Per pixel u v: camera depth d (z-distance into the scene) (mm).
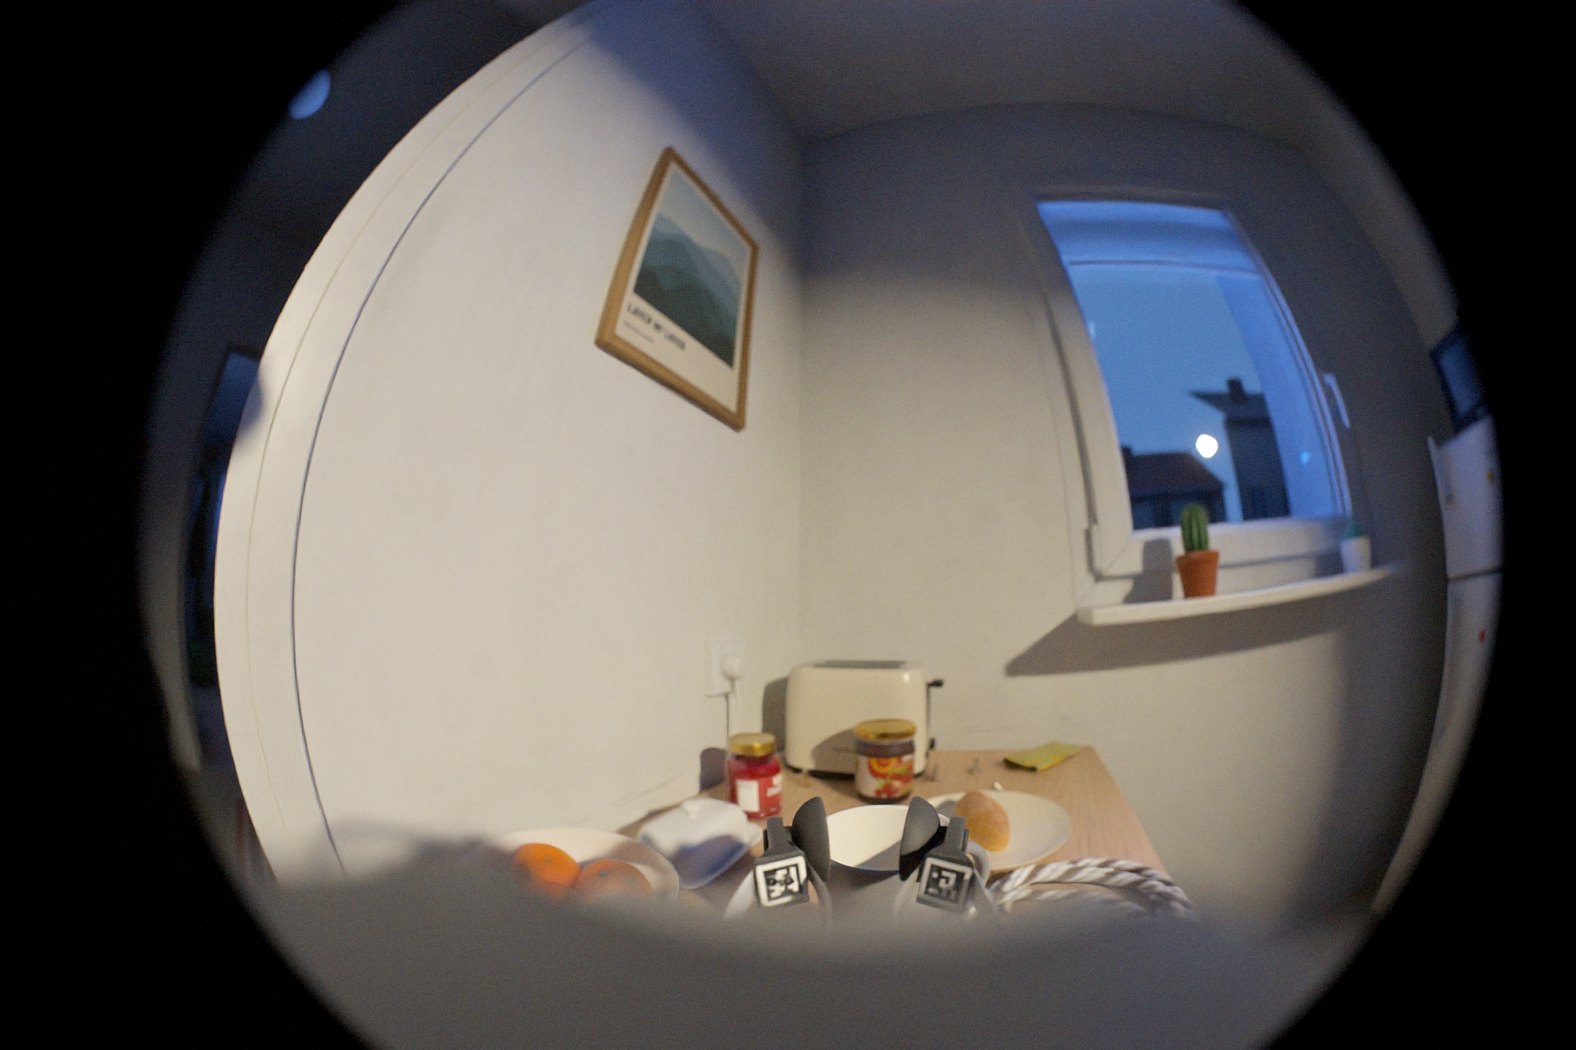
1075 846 329
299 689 133
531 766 333
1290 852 351
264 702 94
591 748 410
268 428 114
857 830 240
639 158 478
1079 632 712
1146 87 580
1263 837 415
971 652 787
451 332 276
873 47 749
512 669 338
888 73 859
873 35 696
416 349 244
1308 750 414
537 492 386
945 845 129
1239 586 579
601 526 468
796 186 1094
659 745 511
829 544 932
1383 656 327
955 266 909
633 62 397
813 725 644
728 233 721
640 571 522
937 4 527
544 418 393
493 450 336
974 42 661
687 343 615
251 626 96
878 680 629
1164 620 644
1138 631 663
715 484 686
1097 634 697
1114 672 670
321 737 141
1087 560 725
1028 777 551
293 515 142
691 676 593
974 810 399
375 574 219
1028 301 829
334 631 175
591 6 240
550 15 245
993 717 749
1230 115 460
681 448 611
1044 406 793
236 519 90
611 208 448
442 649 272
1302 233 454
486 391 323
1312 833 329
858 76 883
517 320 347
